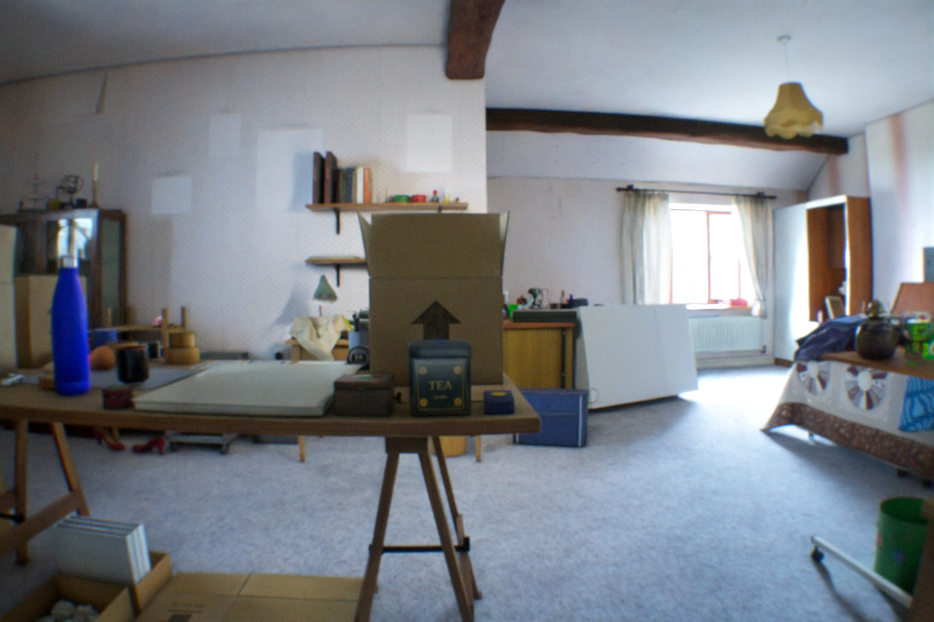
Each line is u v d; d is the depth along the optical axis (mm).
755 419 3544
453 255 1225
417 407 940
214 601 1345
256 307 3370
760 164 5570
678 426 3506
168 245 3315
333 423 905
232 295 3356
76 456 2597
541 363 3731
